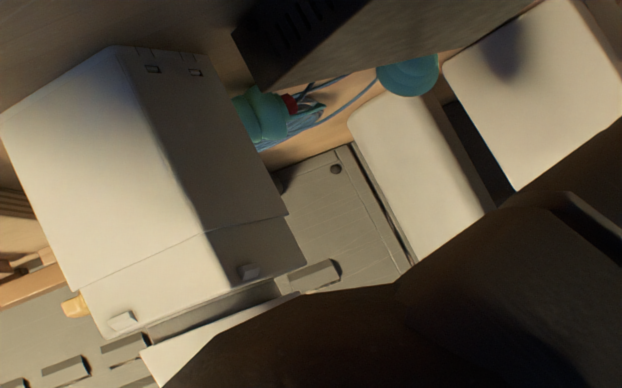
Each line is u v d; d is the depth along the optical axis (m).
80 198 0.293
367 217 0.685
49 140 0.297
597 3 0.466
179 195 0.277
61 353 0.685
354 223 0.685
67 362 0.682
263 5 0.294
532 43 0.471
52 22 0.246
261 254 0.300
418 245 0.562
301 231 0.686
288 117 0.405
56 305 0.689
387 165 0.555
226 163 0.306
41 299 0.690
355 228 0.684
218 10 0.291
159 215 0.281
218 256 0.278
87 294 0.299
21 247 0.489
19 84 0.285
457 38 0.344
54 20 0.246
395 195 0.561
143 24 0.277
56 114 0.294
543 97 0.479
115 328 0.294
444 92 0.637
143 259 0.285
